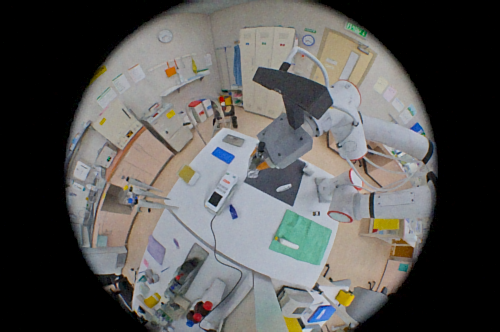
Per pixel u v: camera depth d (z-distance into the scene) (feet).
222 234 1.318
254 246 1.244
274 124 0.606
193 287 0.837
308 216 1.418
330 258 2.670
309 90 0.172
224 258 1.154
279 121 0.585
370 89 1.679
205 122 6.399
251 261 1.137
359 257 2.281
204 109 6.014
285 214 1.442
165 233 1.237
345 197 0.867
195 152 5.139
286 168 1.799
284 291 0.864
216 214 1.351
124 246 2.082
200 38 2.050
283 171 1.771
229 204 1.527
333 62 1.969
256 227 1.372
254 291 0.654
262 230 1.351
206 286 0.884
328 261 2.619
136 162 2.789
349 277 1.864
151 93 2.600
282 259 1.136
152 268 0.839
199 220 1.397
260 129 5.901
